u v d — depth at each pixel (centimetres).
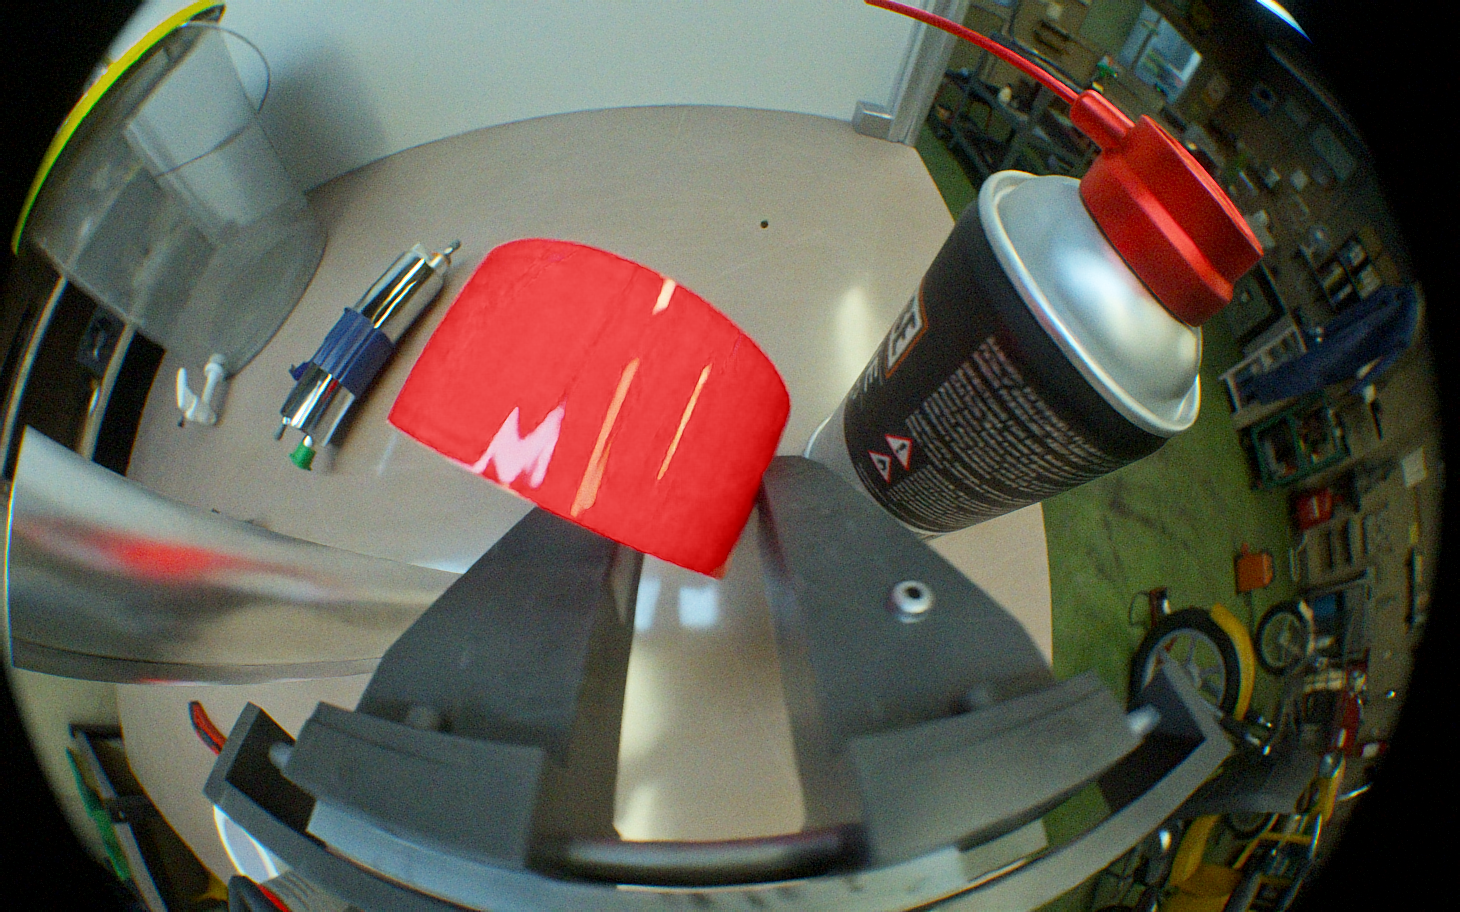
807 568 6.5
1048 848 70.4
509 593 6.2
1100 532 104.9
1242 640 44.9
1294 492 111.3
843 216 34.0
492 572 6.6
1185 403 7.0
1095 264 6.1
